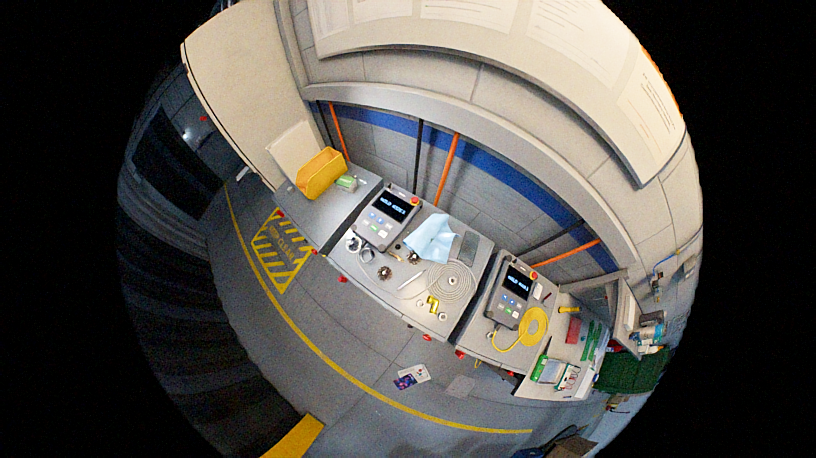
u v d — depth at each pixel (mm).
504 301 490
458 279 574
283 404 590
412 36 202
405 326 1279
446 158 538
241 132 390
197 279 788
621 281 199
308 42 265
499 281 527
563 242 434
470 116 313
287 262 1471
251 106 356
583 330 441
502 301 491
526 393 341
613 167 143
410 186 827
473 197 614
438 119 373
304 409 684
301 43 268
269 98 414
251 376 605
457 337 503
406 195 677
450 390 958
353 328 1242
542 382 347
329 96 477
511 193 472
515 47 126
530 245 588
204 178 1456
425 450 511
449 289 558
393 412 829
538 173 307
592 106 104
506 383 929
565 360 381
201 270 944
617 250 201
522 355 413
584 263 396
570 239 398
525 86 194
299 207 693
